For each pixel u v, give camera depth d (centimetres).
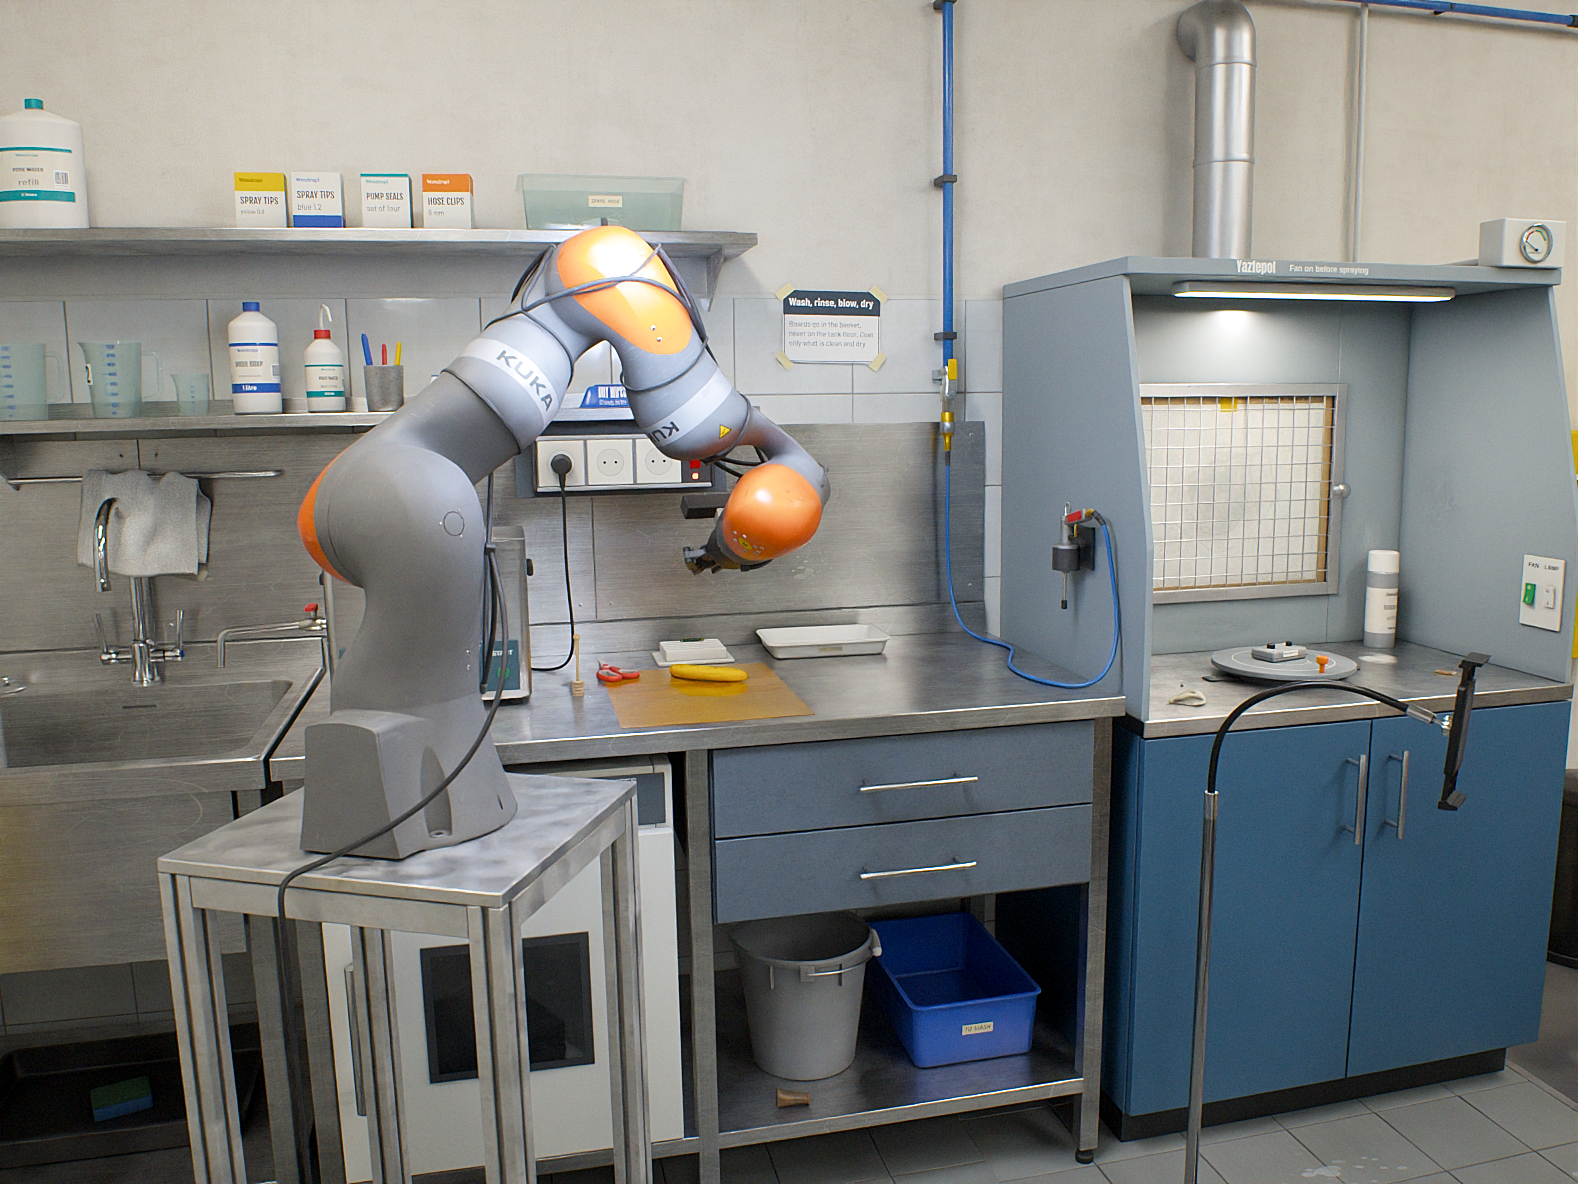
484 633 147.0
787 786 198.6
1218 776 216.7
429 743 136.7
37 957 174.9
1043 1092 219.6
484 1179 197.3
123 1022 242.3
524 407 145.5
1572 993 282.6
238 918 180.9
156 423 207.8
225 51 221.7
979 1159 226.7
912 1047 226.1
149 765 174.4
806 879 201.7
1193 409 259.2
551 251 156.0
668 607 255.3
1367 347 268.1
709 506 190.0
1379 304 267.3
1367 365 268.8
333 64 226.4
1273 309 261.4
